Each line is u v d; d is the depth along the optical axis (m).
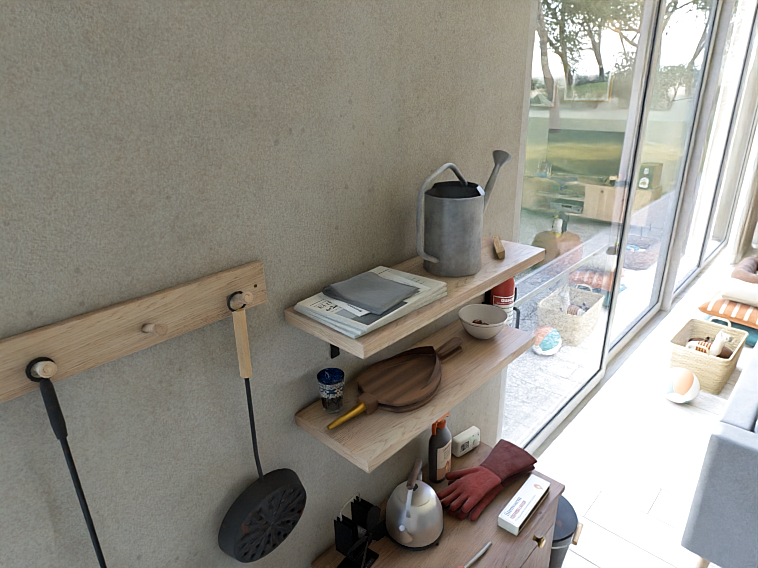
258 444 1.161
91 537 0.885
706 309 3.687
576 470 2.524
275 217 1.042
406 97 1.241
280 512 1.175
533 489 1.587
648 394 3.101
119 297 0.849
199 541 1.102
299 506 1.226
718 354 3.245
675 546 2.105
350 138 1.140
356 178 1.184
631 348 3.616
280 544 1.301
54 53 0.702
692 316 4.066
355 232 1.225
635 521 2.228
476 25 1.374
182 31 0.819
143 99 0.801
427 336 1.570
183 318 0.923
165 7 0.792
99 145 0.771
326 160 1.105
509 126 1.625
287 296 1.117
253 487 1.122
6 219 0.708
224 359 1.035
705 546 1.837
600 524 2.218
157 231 0.869
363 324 0.990
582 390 3.007
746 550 1.739
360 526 1.370
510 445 1.723
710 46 3.412
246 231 0.999
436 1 1.237
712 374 3.049
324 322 1.039
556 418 2.777
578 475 2.492
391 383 1.273
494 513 1.546
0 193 0.695
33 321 0.763
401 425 1.169
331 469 1.380
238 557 1.120
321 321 1.046
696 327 3.493
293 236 1.089
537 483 1.610
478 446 1.828
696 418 2.875
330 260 1.187
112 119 0.775
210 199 0.927
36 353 0.758
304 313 1.085
